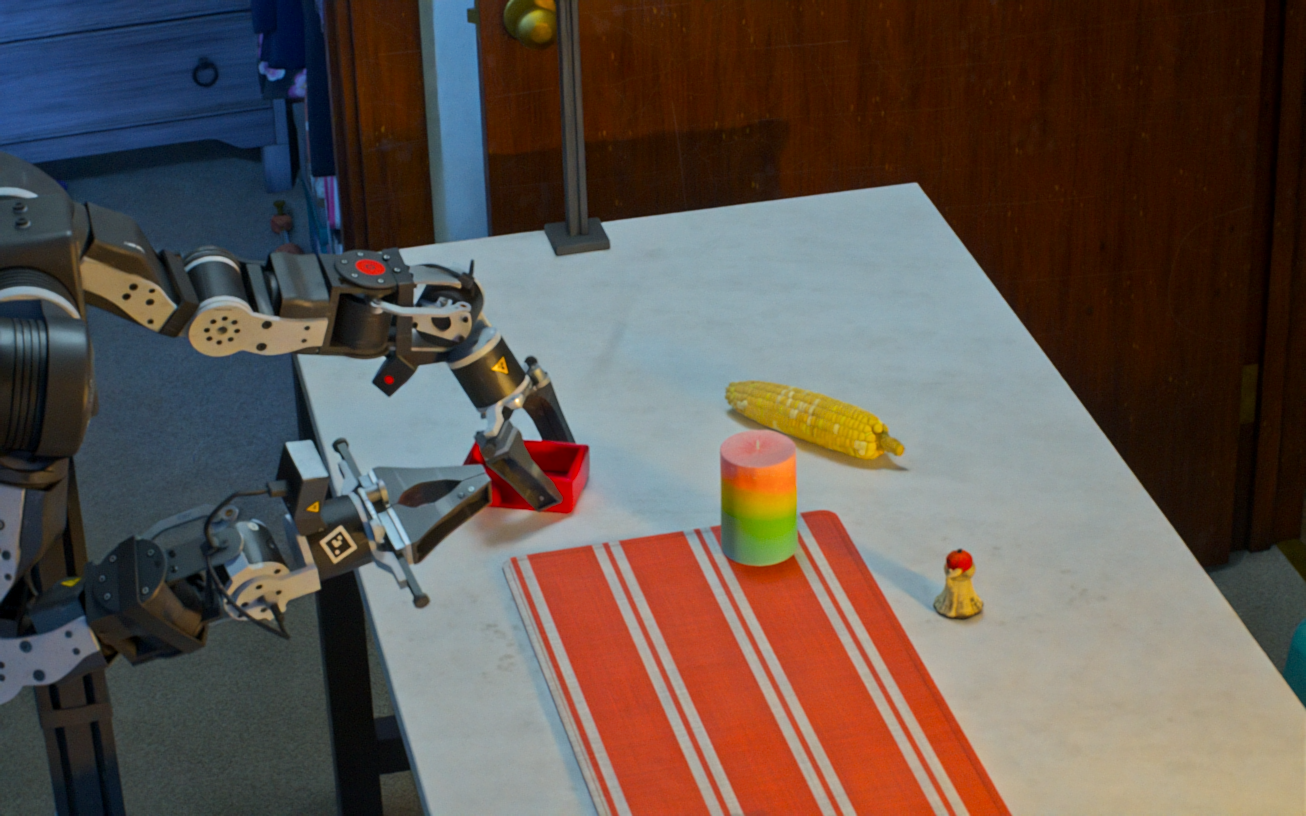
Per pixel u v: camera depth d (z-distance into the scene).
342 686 3.476
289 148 5.542
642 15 3.596
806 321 3.121
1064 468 2.848
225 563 2.284
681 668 2.573
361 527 2.313
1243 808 2.379
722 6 3.616
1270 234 4.003
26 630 2.335
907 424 2.930
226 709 3.984
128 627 2.306
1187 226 3.917
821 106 3.710
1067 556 2.714
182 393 4.742
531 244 3.297
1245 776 2.416
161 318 2.636
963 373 3.015
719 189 3.730
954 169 3.795
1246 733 2.467
